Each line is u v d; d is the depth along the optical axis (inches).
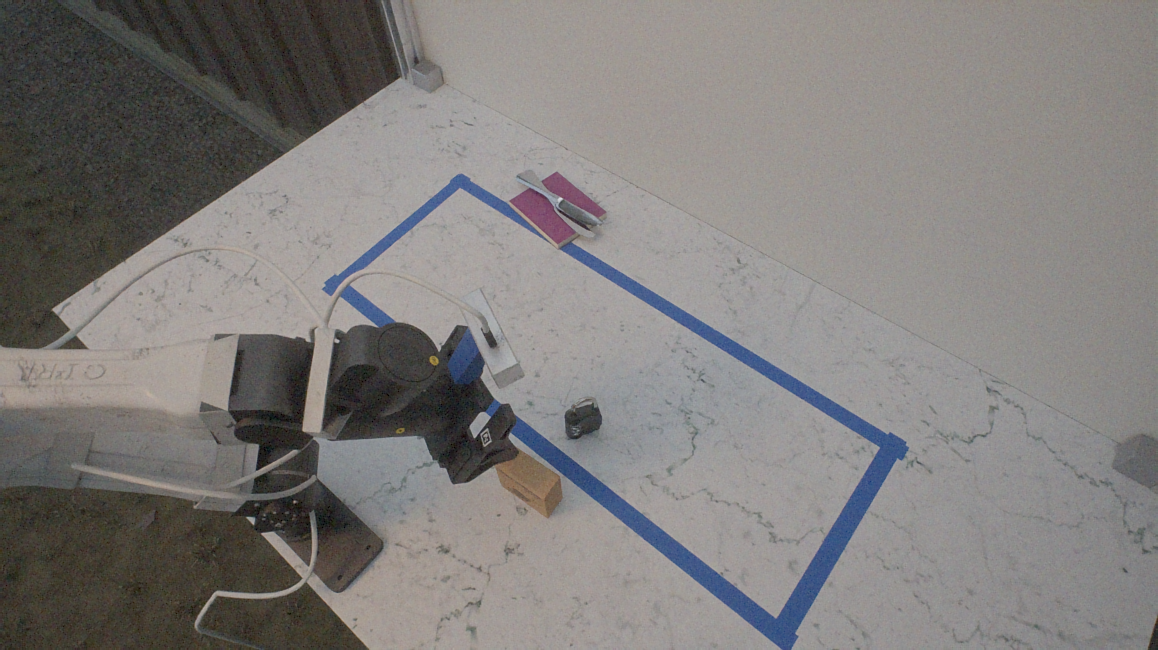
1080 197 23.40
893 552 27.11
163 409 17.59
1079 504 28.00
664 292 35.07
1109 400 28.30
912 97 24.92
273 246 37.78
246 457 23.40
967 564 26.75
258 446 23.90
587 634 25.69
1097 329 26.42
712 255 36.43
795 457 29.58
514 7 36.01
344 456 30.26
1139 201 22.25
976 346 31.04
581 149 40.81
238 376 18.39
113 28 100.22
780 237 34.64
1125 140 21.30
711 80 30.59
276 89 73.79
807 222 32.69
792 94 28.26
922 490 28.55
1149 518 27.58
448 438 22.76
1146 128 20.70
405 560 27.51
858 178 28.97
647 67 32.64
